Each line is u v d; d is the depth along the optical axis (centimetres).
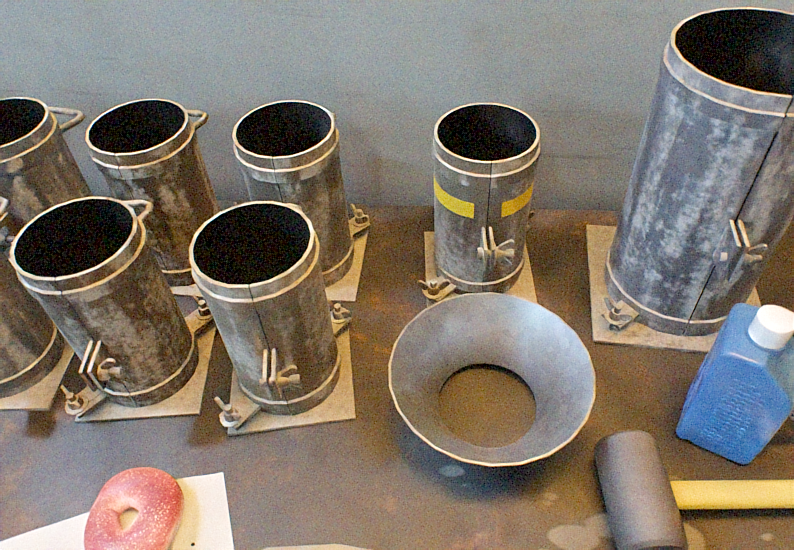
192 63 74.1
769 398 51.6
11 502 59.4
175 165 65.9
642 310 68.6
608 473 54.6
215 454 62.0
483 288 72.4
